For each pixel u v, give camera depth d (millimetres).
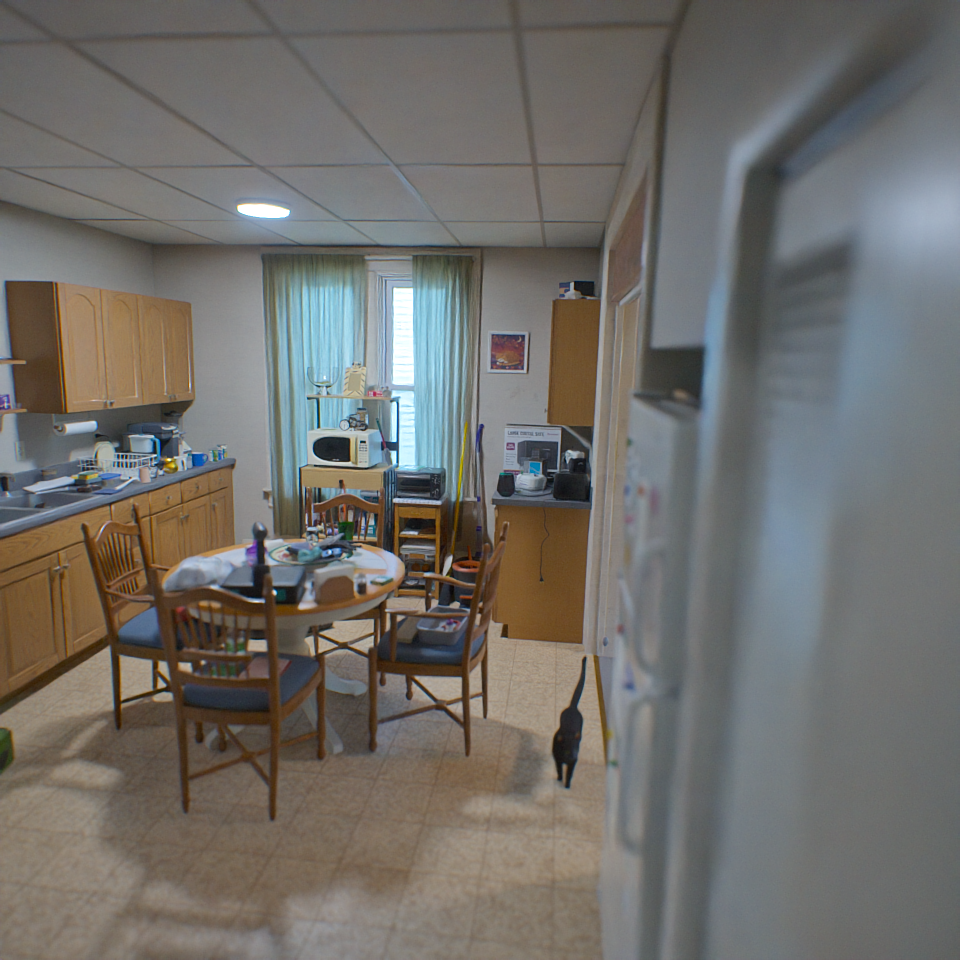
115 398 4501
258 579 2818
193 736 3191
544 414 5221
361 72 1997
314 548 3221
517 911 2230
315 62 1937
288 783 2861
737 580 1045
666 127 1825
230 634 2864
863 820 241
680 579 1236
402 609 2963
